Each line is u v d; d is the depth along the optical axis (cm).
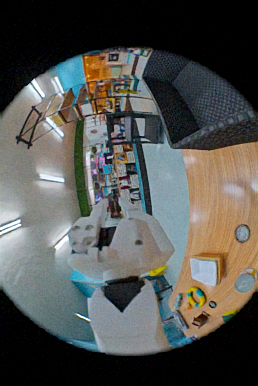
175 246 161.2
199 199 22.0
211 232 17.4
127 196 346.7
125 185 338.8
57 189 269.7
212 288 9.9
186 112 12.5
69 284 166.7
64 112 88.6
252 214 5.1
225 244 11.7
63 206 301.8
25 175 110.1
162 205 207.4
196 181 22.0
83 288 196.7
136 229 5.0
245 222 6.8
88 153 722.8
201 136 7.3
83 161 441.0
